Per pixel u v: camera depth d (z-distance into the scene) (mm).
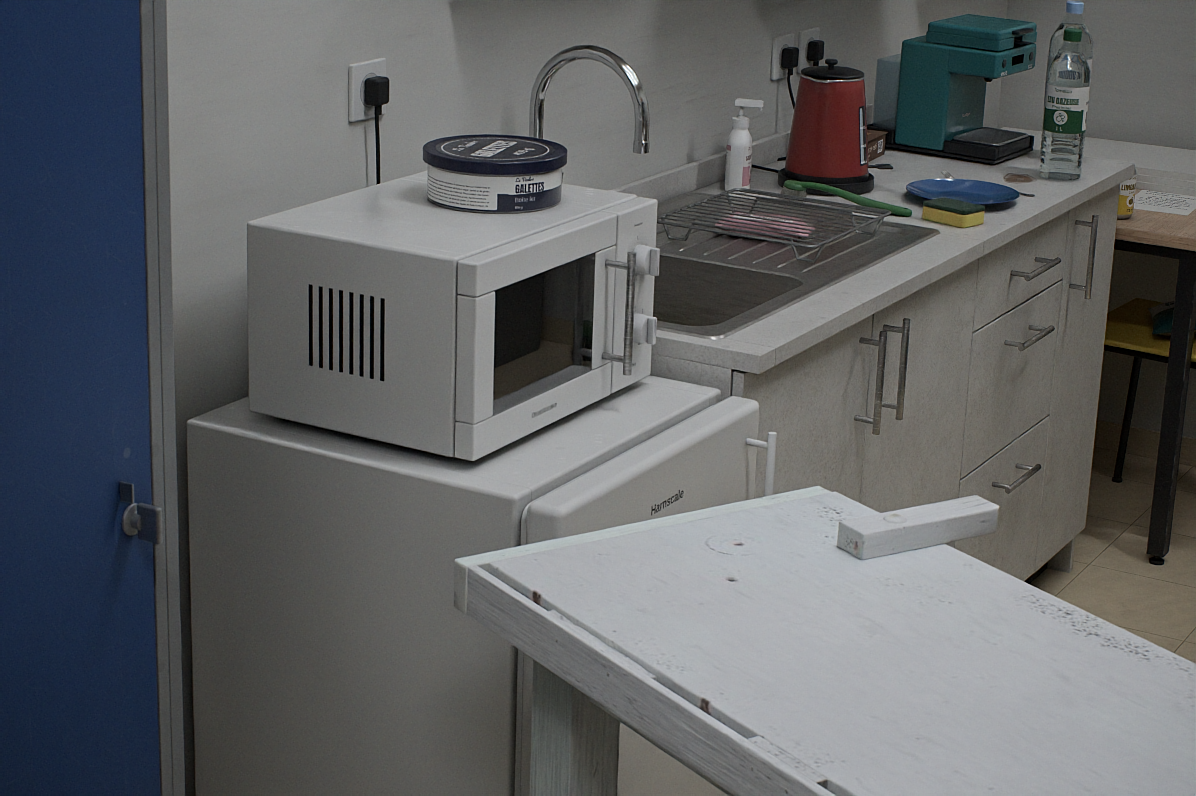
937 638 2409
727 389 3264
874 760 2129
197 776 3181
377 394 2910
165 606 2319
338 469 2914
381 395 2907
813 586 2537
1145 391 5658
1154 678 2327
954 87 4605
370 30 3319
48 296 2087
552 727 2552
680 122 4209
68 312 2115
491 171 3010
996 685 2299
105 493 2206
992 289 4101
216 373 3151
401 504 2876
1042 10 5553
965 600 2512
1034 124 5635
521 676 2861
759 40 4434
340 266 2890
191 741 3251
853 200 4130
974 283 4012
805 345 3354
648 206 3140
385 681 2962
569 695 2510
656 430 3082
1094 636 2427
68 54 2052
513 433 2933
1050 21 5550
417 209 3046
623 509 2898
